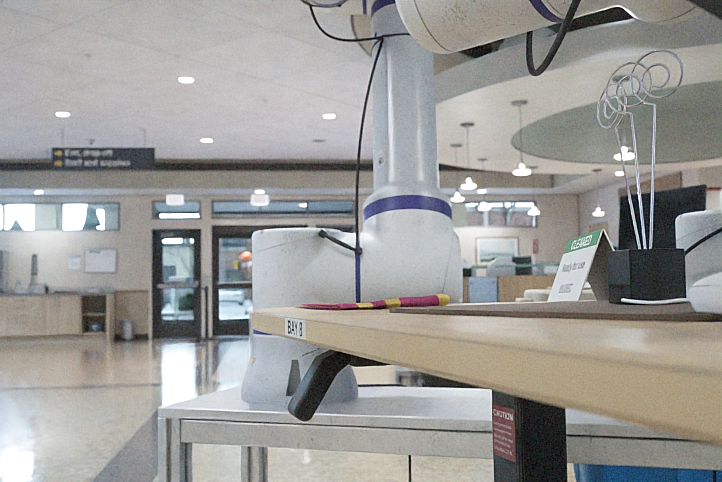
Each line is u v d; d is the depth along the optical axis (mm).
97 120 11004
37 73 8596
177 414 1219
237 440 1185
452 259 1261
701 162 9372
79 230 14960
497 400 778
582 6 554
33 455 4320
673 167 9744
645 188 13284
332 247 1283
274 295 1268
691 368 198
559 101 6152
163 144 12889
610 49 5012
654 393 208
